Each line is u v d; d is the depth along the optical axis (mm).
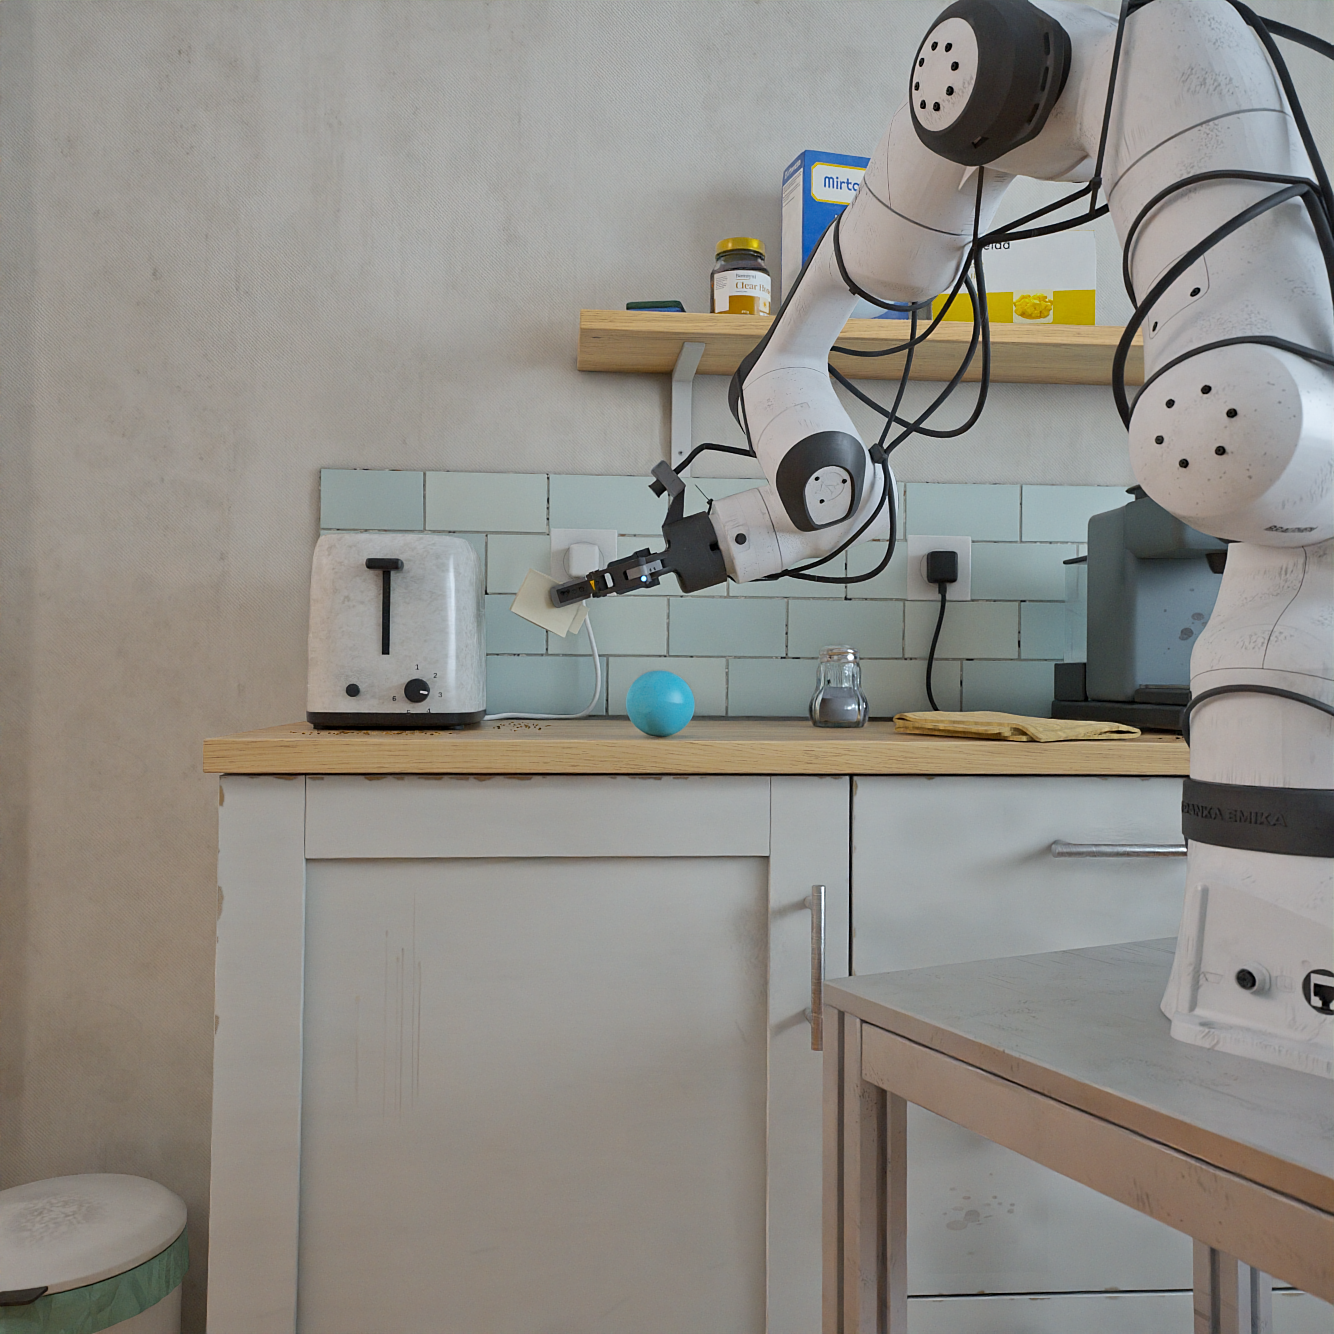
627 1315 1083
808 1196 1090
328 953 1063
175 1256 1315
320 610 1209
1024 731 1113
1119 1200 616
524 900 1078
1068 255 1480
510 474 1547
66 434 1509
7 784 1499
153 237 1520
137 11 1521
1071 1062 660
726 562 1249
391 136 1546
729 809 1087
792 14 1593
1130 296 802
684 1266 1088
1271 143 740
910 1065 755
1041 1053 675
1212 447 658
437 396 1548
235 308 1528
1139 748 1107
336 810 1057
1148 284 767
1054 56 803
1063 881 1113
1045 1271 1109
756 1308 1094
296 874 1054
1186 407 667
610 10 1572
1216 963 714
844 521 1235
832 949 1094
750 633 1573
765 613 1575
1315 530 713
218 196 1527
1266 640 714
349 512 1530
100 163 1515
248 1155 1048
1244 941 702
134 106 1519
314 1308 1060
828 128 1596
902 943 1100
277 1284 1050
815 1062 1092
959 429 1150
